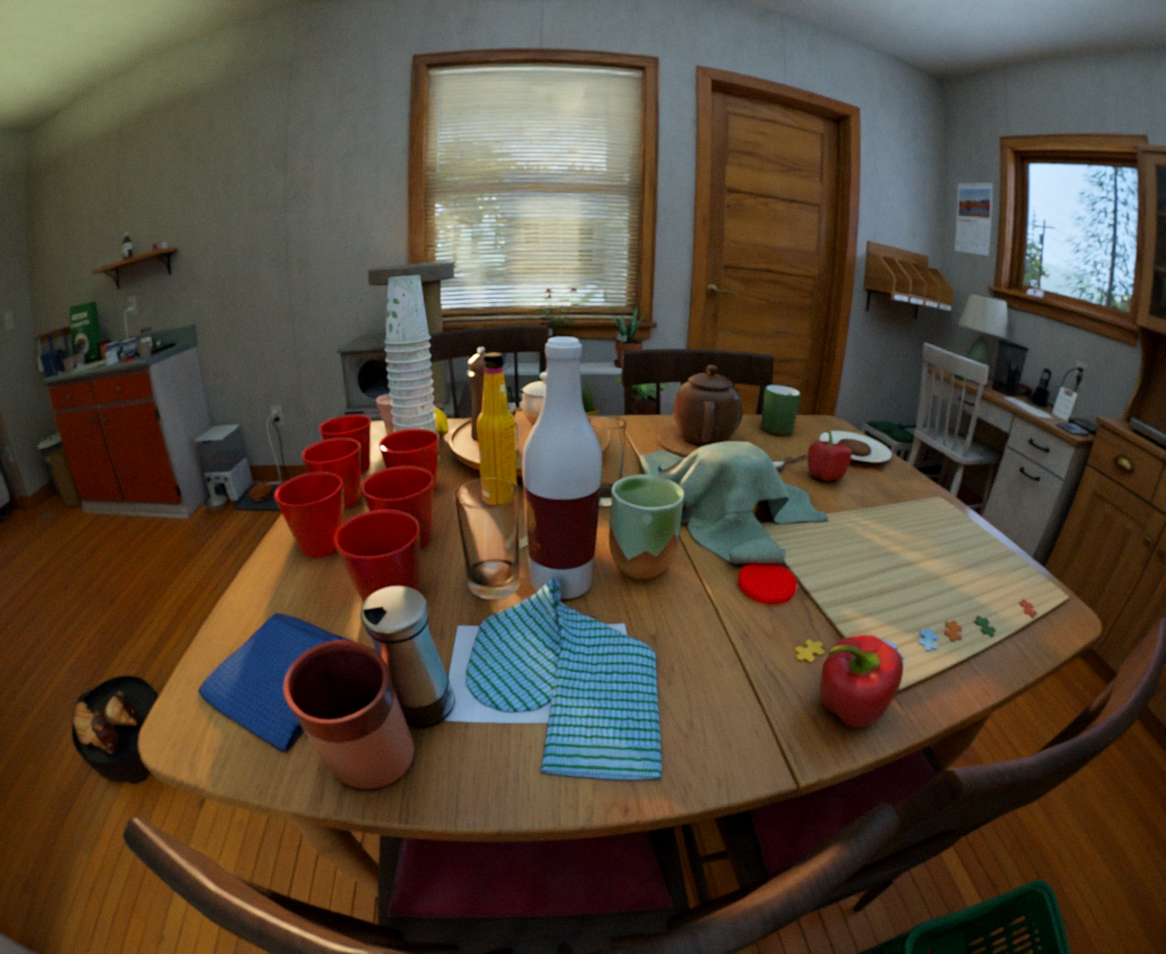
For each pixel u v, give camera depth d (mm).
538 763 336
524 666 431
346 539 494
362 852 497
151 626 1222
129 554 1567
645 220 2031
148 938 324
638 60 1706
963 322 1865
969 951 349
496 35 1608
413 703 346
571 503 476
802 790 302
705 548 629
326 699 321
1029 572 503
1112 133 800
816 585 536
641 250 2102
